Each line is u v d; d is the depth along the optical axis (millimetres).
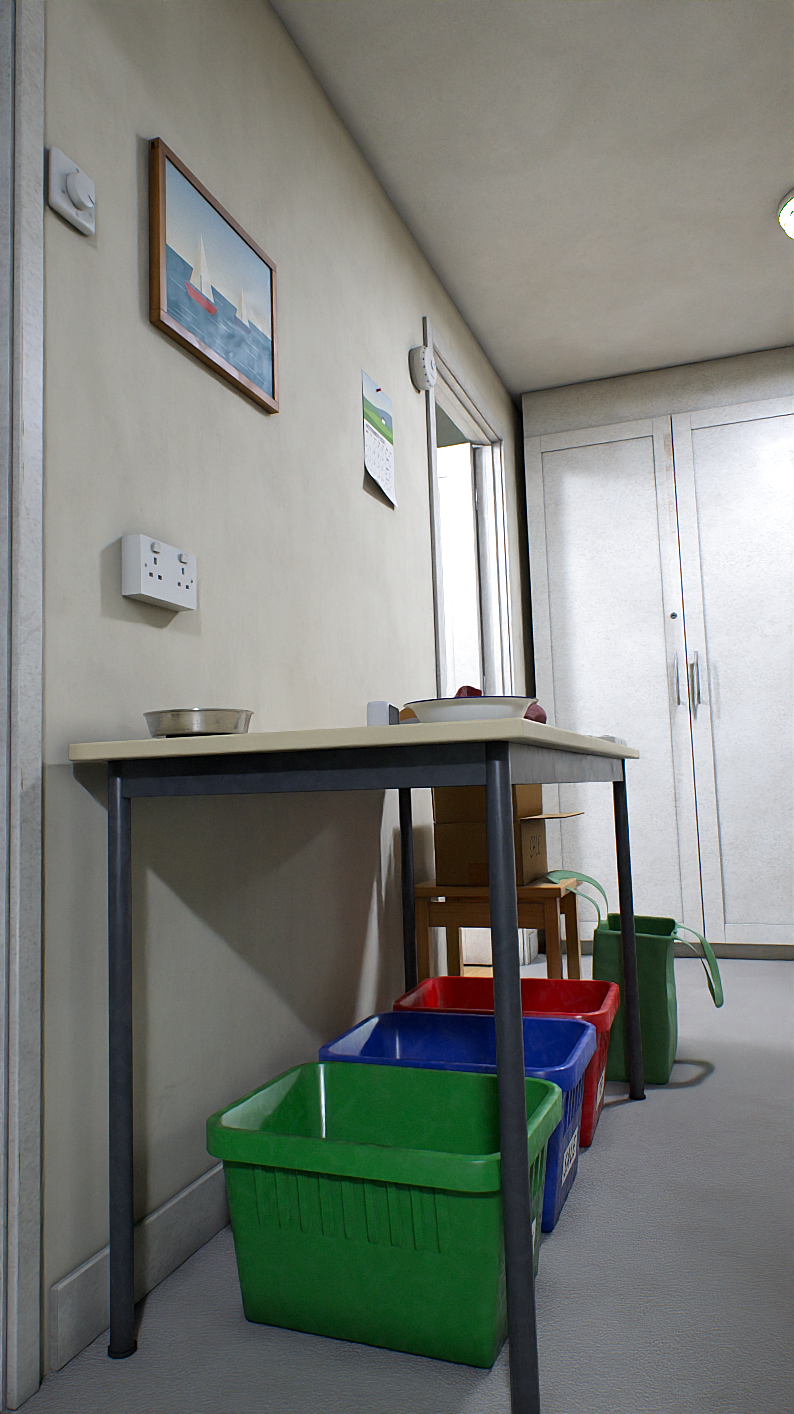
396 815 2355
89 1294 1175
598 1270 1308
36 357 1195
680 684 3635
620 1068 2127
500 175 2550
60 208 1261
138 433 1418
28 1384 1068
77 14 1345
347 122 2328
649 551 3724
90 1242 1201
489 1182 1067
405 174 2533
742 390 3665
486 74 2187
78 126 1330
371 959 2140
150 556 1370
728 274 3091
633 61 2163
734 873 3521
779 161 2532
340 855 2016
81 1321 1158
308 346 2035
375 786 1092
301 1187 1162
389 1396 1052
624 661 3723
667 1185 1574
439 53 2120
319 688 1971
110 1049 1181
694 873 3562
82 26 1354
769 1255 1333
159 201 1477
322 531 2040
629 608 3733
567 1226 1441
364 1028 1707
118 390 1378
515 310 3278
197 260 1583
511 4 1993
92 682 1278
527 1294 987
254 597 1729
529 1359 980
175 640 1475
